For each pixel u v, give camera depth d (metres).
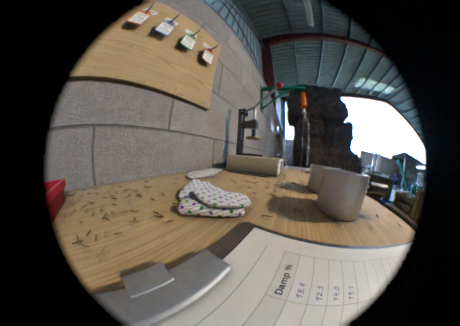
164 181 0.249
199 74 0.334
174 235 0.082
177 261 0.055
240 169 0.480
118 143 0.171
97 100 0.074
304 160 3.926
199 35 0.228
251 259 0.062
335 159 2.305
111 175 0.161
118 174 0.180
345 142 2.563
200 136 0.448
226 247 0.076
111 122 0.137
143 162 0.250
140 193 0.154
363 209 0.105
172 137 0.330
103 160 0.136
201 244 0.078
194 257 0.054
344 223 0.089
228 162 0.506
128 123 0.185
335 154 2.277
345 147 2.531
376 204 0.101
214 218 0.123
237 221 0.121
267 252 0.069
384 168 3.219
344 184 0.098
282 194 0.221
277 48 2.275
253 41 1.464
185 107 0.348
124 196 0.125
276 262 0.057
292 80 4.303
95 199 0.075
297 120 3.390
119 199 0.110
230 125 0.645
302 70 3.312
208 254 0.059
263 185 0.289
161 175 0.312
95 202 0.070
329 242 0.068
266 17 0.862
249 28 1.138
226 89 0.544
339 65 1.877
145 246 0.057
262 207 0.160
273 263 0.057
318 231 0.090
